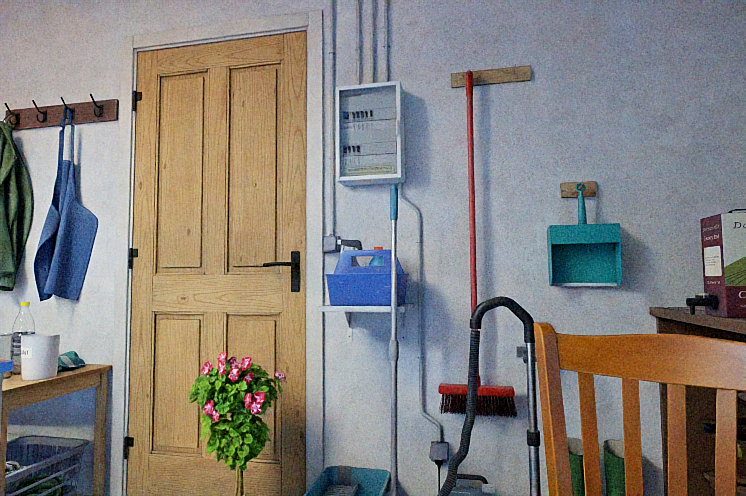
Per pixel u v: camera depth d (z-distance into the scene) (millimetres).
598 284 1714
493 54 1880
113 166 2234
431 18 1944
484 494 1654
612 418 1708
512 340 1798
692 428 1625
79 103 2275
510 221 1827
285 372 1987
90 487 2155
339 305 1709
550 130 1816
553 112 1817
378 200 1946
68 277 2197
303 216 2012
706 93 1706
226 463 1610
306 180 2017
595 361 817
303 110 2042
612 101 1774
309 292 1969
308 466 1924
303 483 1941
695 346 752
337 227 1977
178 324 2114
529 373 1578
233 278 2065
